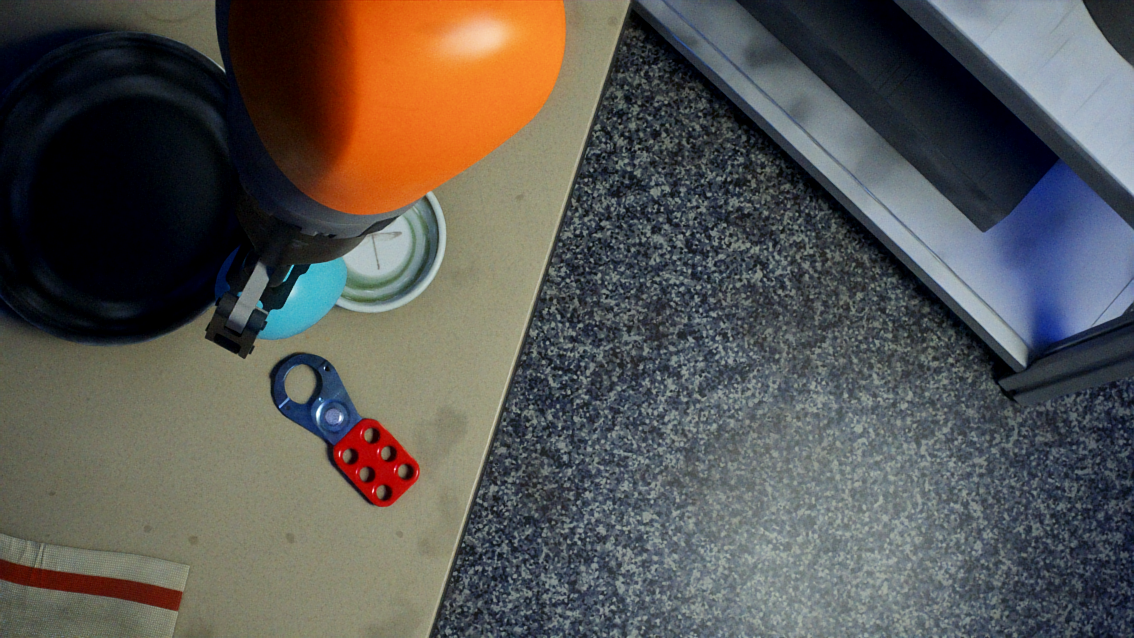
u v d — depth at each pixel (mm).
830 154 1677
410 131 608
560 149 1077
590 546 1780
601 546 1780
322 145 623
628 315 1809
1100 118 1115
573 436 1794
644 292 1812
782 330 1806
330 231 737
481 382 1059
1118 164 1111
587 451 1792
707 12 1695
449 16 584
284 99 618
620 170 1828
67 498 1053
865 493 1784
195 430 1057
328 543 1048
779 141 1712
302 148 637
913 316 1806
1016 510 1780
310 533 1049
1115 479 1783
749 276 1813
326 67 591
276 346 1063
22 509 1052
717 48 1691
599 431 1795
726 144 1831
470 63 593
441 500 1051
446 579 1046
